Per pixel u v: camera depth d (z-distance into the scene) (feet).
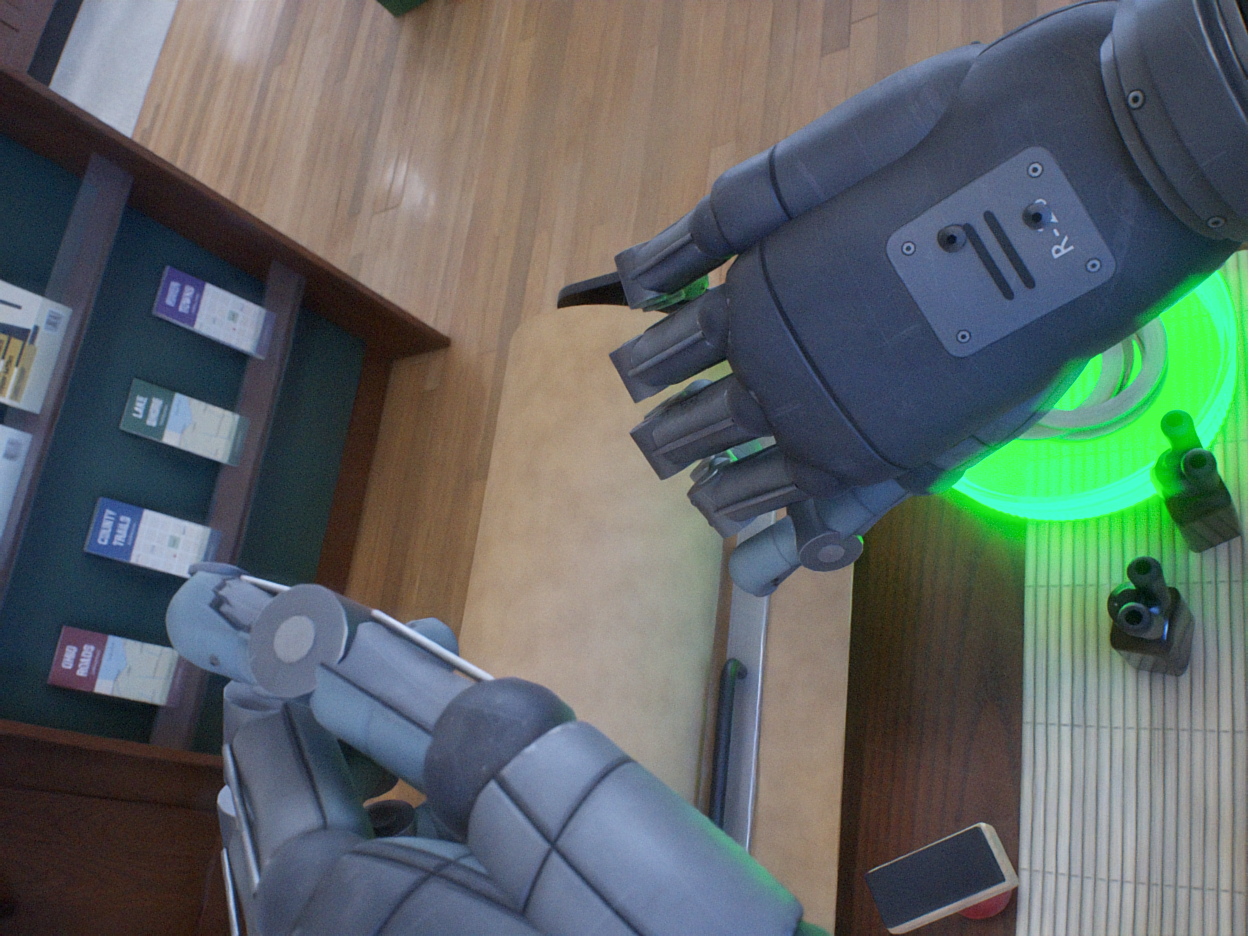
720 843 0.465
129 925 6.305
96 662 6.117
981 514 1.827
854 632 1.903
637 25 7.733
